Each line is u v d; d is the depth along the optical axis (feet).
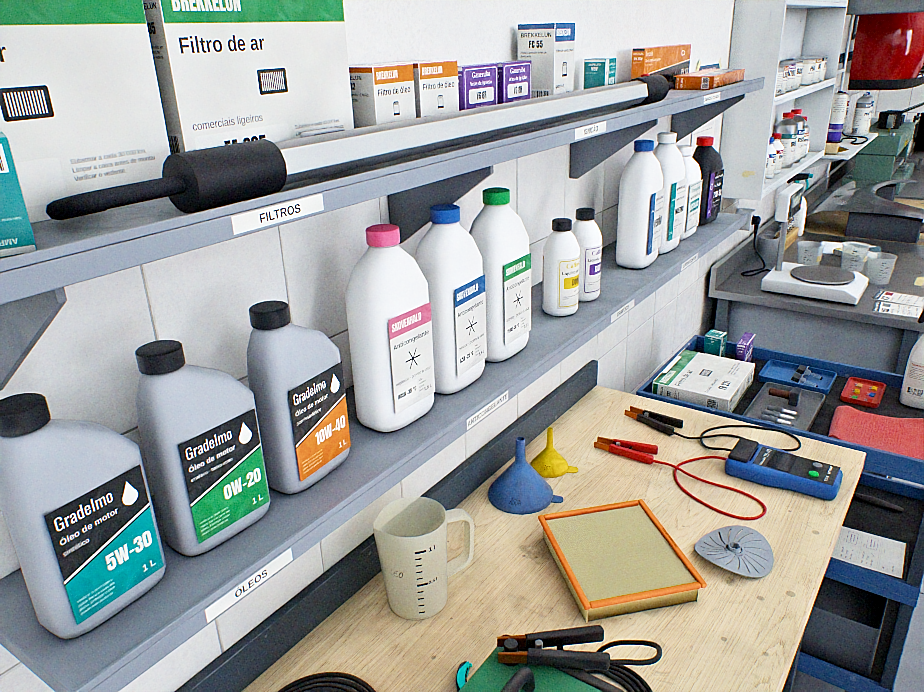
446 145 3.012
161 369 2.289
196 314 2.908
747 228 8.994
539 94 4.302
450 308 3.428
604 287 5.047
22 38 1.956
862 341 7.921
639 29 5.735
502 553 4.320
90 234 1.927
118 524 2.221
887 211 10.103
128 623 2.260
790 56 9.639
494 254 3.694
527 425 5.370
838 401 6.323
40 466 1.994
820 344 8.183
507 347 3.929
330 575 3.848
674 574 3.926
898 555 6.036
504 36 4.258
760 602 3.890
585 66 4.897
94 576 2.183
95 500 2.140
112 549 2.219
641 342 7.206
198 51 2.377
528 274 3.943
